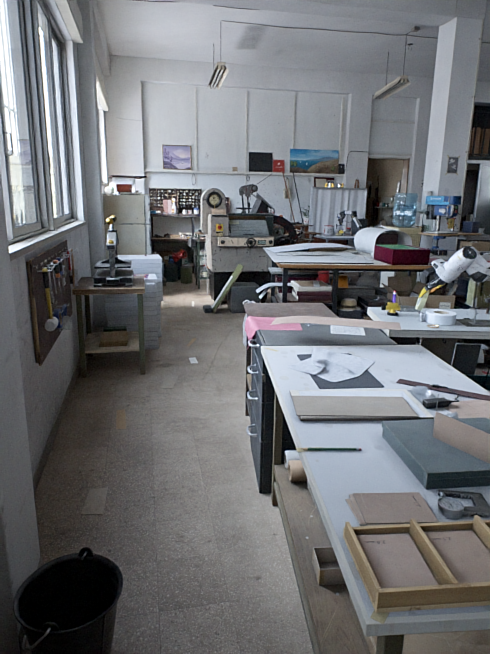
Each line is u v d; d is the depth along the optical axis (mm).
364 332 2474
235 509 2292
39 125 3137
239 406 3431
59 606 1593
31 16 3007
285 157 9366
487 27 6654
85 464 2656
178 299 7017
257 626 1666
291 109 9174
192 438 2963
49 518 2207
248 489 2451
